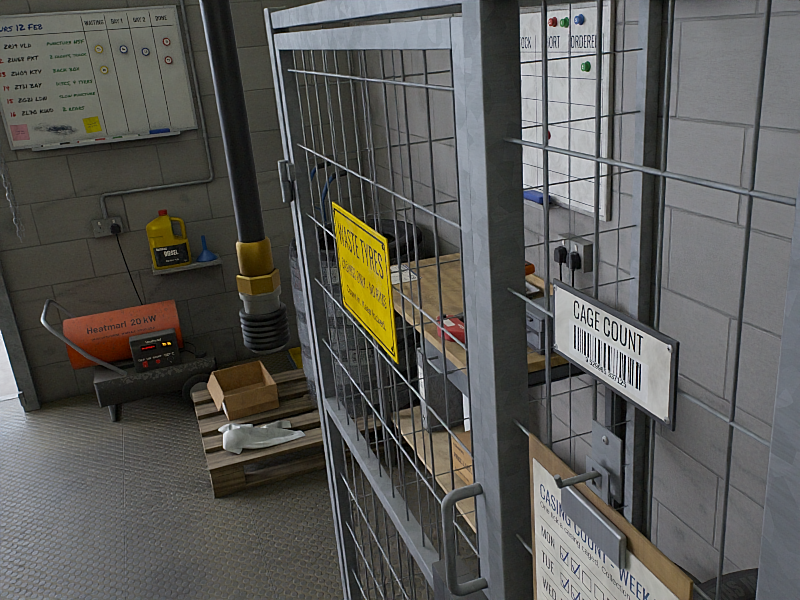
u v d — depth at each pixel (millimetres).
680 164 1849
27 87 3720
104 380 3827
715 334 1849
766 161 1599
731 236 1735
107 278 4139
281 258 4450
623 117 2025
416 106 3446
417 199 3675
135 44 3825
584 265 2280
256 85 4102
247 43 4021
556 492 699
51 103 3776
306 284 1703
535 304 697
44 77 3732
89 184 3962
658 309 525
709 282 1833
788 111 1523
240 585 2686
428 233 3621
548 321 680
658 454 2176
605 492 618
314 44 1218
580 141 2218
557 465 688
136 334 3882
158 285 4247
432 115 3286
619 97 2025
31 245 3956
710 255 1812
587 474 620
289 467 3345
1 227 3882
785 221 1582
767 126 1579
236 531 2980
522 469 823
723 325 1817
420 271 2965
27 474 3524
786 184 1562
